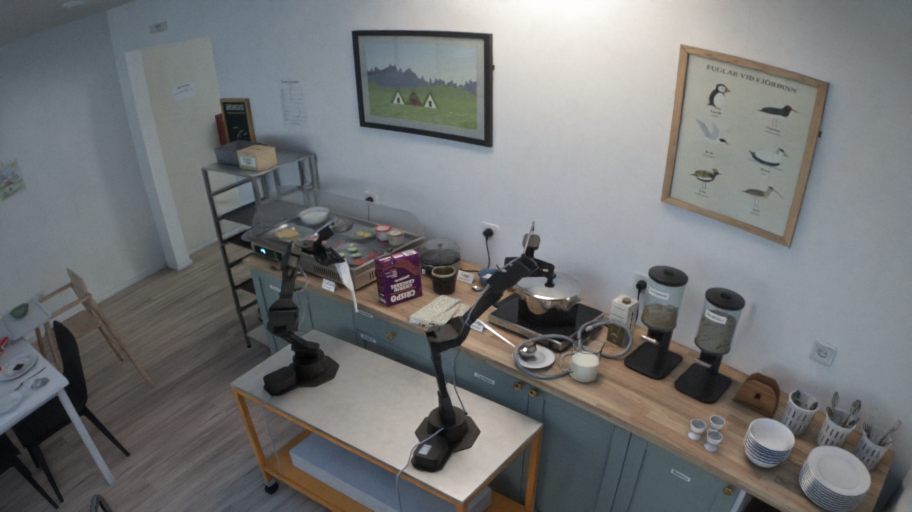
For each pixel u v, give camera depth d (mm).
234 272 4527
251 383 2446
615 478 2245
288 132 2771
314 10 2066
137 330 4063
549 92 1840
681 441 1937
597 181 2012
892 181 1322
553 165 2073
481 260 2650
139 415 3438
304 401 2360
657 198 1913
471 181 2361
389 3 1863
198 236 4776
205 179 2845
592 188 2047
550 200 2200
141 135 3615
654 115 1680
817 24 1105
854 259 1587
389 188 2666
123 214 4094
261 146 2632
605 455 2213
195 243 4797
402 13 1876
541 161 2090
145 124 3560
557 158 2039
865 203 1433
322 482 2757
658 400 2065
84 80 3076
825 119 1326
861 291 1642
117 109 3447
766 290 1887
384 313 2431
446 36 1851
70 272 2990
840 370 1884
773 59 1283
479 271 2538
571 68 1715
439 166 2399
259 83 2610
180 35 2622
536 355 2218
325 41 2184
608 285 2321
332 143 2657
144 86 3329
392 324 2480
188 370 3697
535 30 1664
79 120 3278
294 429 3302
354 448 2202
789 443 1791
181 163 4191
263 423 3342
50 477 2881
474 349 2254
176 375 3671
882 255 1509
